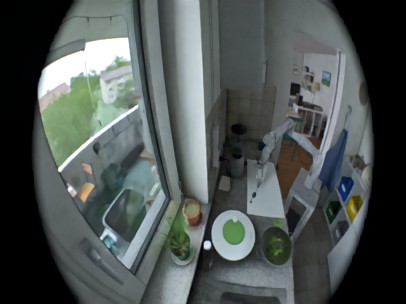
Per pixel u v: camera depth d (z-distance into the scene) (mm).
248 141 1601
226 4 664
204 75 502
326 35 746
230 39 767
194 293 524
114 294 262
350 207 886
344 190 1087
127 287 309
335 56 2277
